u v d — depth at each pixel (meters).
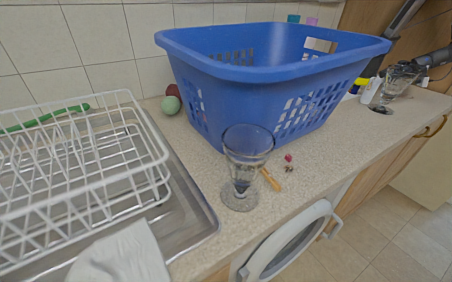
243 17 0.775
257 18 0.810
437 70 0.826
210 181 0.429
